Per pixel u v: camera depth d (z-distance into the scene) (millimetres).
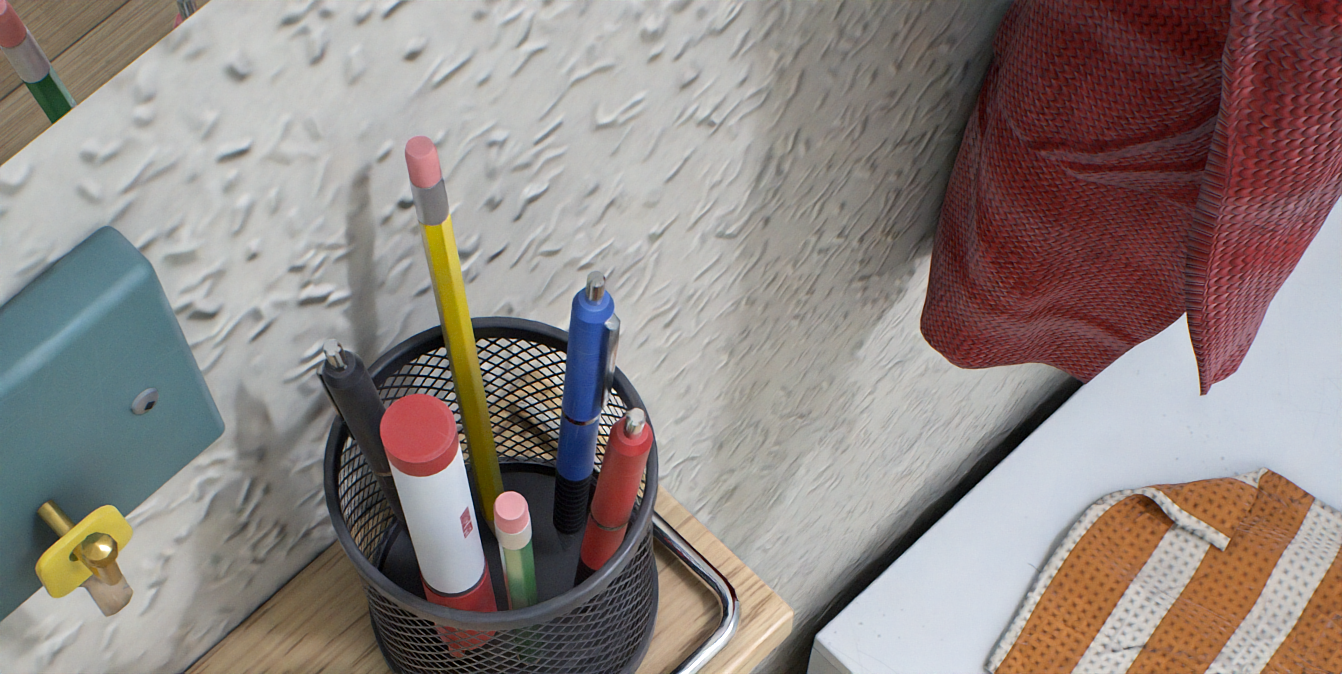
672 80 582
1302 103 553
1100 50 646
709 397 802
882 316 891
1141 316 792
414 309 568
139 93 414
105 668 588
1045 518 1193
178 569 577
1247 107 562
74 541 462
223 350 509
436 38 478
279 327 521
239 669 625
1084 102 668
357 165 493
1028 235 751
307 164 477
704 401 801
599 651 579
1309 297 1232
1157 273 757
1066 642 1166
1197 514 1167
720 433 844
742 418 851
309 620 629
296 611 630
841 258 797
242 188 464
